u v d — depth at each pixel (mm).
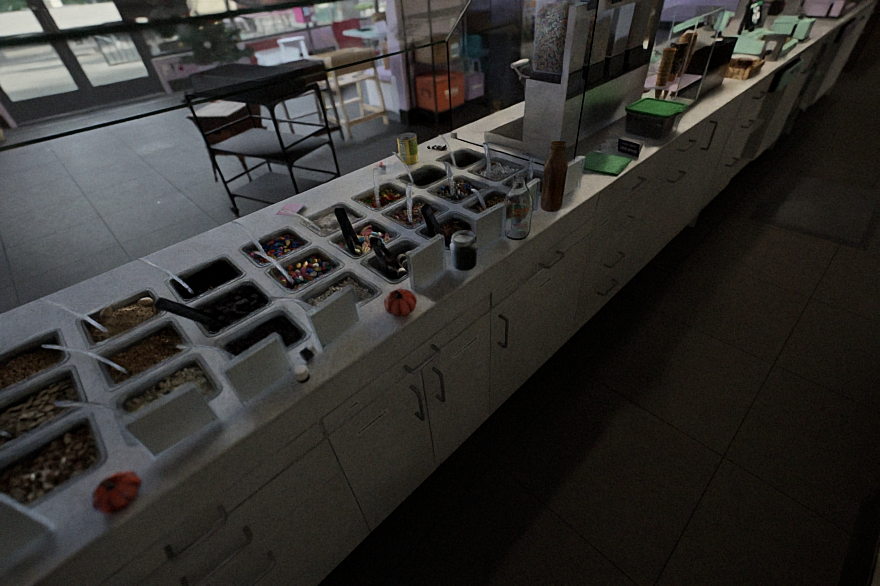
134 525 696
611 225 1656
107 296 1095
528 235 1198
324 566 1211
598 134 1752
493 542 1374
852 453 1534
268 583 1046
